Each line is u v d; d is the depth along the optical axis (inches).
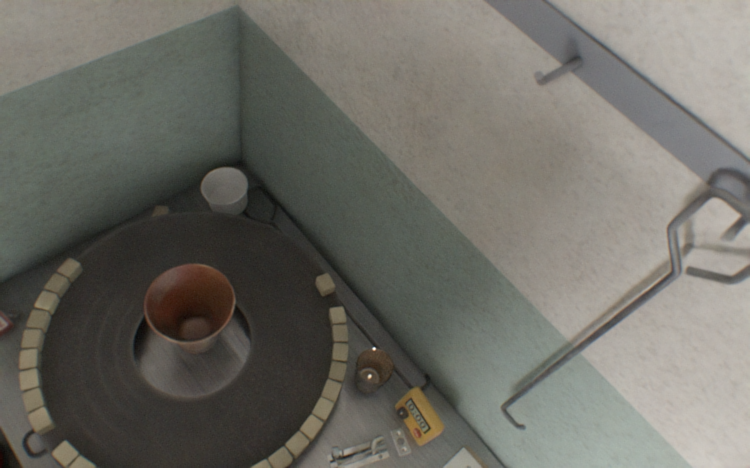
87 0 32.95
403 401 43.25
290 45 37.69
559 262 28.42
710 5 17.82
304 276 46.66
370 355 43.93
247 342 45.53
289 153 45.68
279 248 47.63
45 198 41.90
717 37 18.11
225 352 44.90
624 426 30.72
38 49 33.19
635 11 19.66
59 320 42.20
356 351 46.38
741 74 18.10
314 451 42.13
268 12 37.78
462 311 37.49
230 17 40.77
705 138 19.69
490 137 27.85
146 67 39.17
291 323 44.51
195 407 40.45
